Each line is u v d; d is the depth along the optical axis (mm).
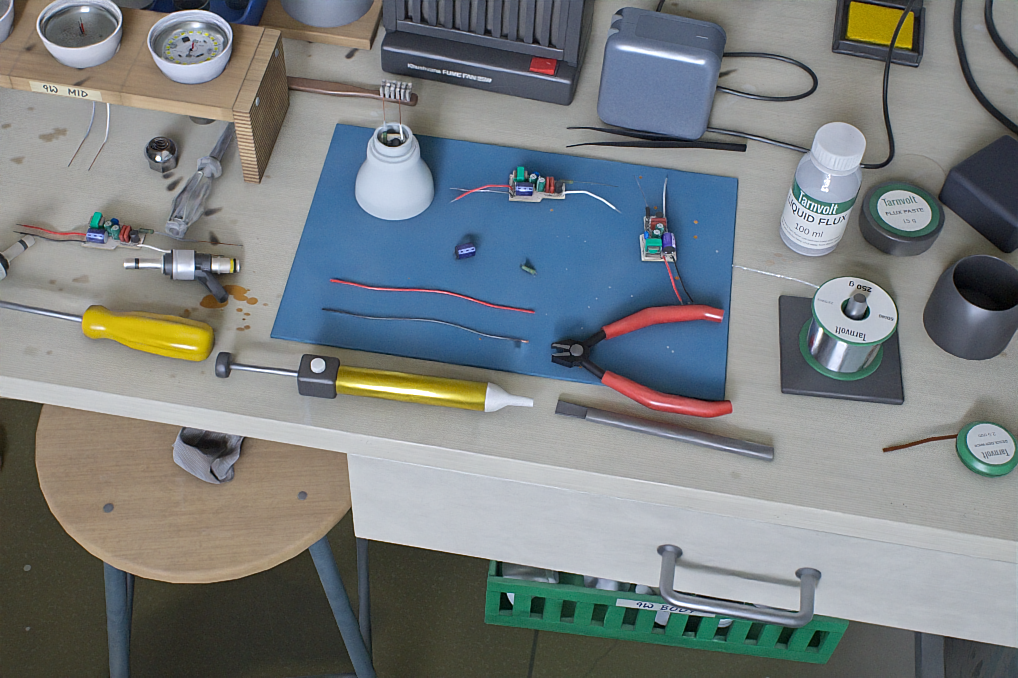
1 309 901
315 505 1154
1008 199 959
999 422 886
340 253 939
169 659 1560
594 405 879
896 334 917
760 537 910
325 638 1584
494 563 1518
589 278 937
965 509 846
